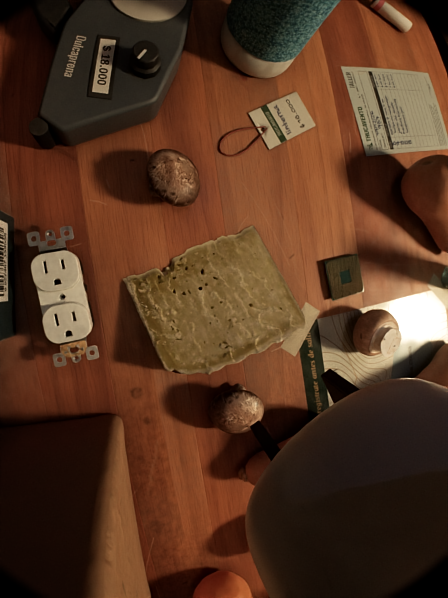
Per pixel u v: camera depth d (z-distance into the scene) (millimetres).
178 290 257
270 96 284
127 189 254
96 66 212
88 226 247
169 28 224
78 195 244
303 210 296
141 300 251
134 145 254
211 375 278
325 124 300
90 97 213
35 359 240
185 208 267
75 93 210
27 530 121
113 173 251
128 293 257
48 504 141
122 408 258
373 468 58
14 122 228
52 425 234
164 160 228
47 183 238
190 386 273
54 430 227
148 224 259
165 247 263
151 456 266
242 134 278
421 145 334
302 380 301
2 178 228
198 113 267
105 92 214
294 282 296
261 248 276
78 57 209
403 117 326
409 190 292
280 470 73
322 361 306
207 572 283
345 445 66
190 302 255
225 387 281
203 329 251
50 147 232
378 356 324
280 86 286
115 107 218
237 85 275
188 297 256
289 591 54
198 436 276
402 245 329
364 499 54
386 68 320
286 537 60
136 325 259
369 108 313
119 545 147
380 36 318
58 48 205
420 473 53
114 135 249
